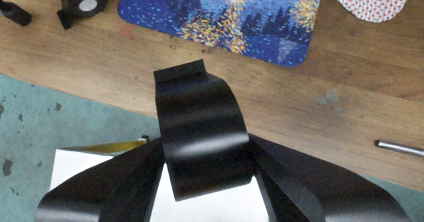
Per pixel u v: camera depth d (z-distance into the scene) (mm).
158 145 125
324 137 337
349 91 344
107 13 405
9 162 1326
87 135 1304
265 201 112
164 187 519
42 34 412
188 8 386
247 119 353
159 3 393
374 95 339
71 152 553
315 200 67
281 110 350
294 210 102
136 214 106
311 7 365
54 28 411
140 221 103
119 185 80
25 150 1327
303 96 350
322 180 75
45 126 1337
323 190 69
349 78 347
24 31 417
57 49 404
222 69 369
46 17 416
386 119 332
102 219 69
